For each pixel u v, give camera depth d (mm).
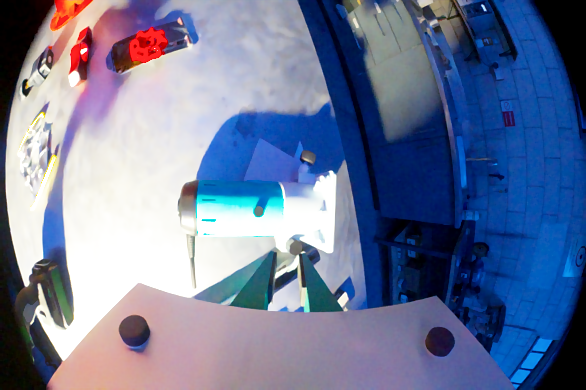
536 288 479
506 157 802
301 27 319
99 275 158
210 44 232
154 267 211
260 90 284
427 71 863
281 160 308
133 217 195
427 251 1268
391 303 1779
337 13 1348
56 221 109
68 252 123
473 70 822
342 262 391
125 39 134
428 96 936
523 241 709
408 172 1283
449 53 938
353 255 409
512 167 763
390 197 1508
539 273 473
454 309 1302
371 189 1752
